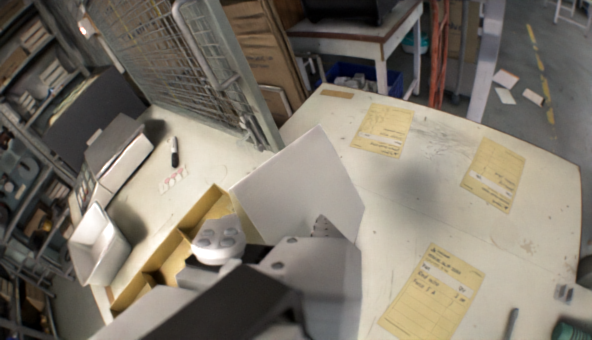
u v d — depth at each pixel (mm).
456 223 335
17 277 1276
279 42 806
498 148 379
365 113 538
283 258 84
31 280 1414
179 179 590
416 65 1567
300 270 76
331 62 2422
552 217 265
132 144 636
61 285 1683
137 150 655
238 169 547
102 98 831
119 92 885
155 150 715
